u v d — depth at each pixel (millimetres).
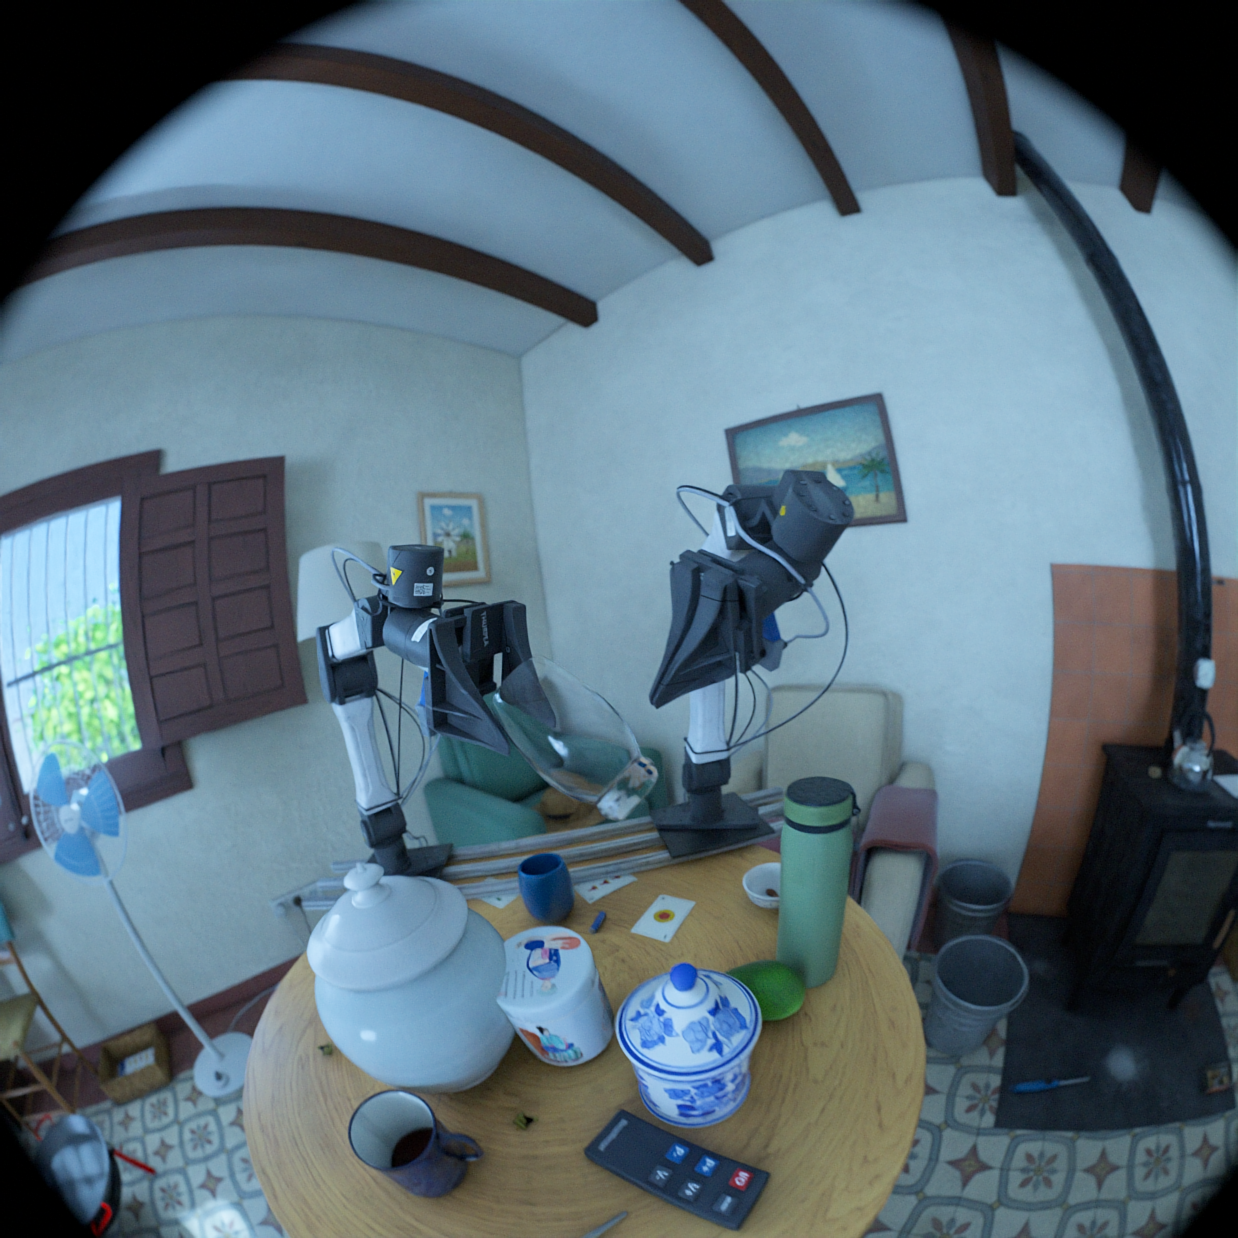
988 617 1046
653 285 1363
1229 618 395
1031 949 914
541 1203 195
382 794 659
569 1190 210
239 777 1145
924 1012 891
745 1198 179
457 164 537
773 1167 213
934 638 1181
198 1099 484
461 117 305
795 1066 315
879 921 828
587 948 370
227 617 1027
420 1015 264
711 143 564
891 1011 344
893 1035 313
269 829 1232
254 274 597
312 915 1339
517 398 2003
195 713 960
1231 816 282
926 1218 314
